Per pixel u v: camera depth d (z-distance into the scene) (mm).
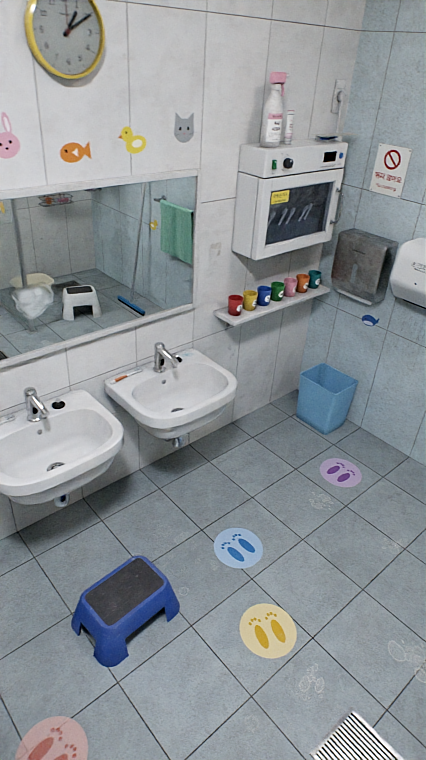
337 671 1665
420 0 1881
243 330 2461
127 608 1661
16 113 1375
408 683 1644
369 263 2282
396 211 2222
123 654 1651
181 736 1482
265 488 2349
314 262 2599
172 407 2098
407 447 2583
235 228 2093
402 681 1648
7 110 1357
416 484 2426
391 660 1705
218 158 1897
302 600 1876
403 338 2399
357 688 1622
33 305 1635
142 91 1583
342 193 2196
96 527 2107
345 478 2433
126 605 1670
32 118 1407
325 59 2028
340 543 2106
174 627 1762
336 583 1945
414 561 2050
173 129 1716
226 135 1873
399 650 1735
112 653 1624
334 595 1901
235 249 2134
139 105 1597
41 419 1768
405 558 2060
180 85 1660
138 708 1539
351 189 2354
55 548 2009
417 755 1472
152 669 1638
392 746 1488
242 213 2035
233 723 1518
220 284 2210
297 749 1470
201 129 1790
